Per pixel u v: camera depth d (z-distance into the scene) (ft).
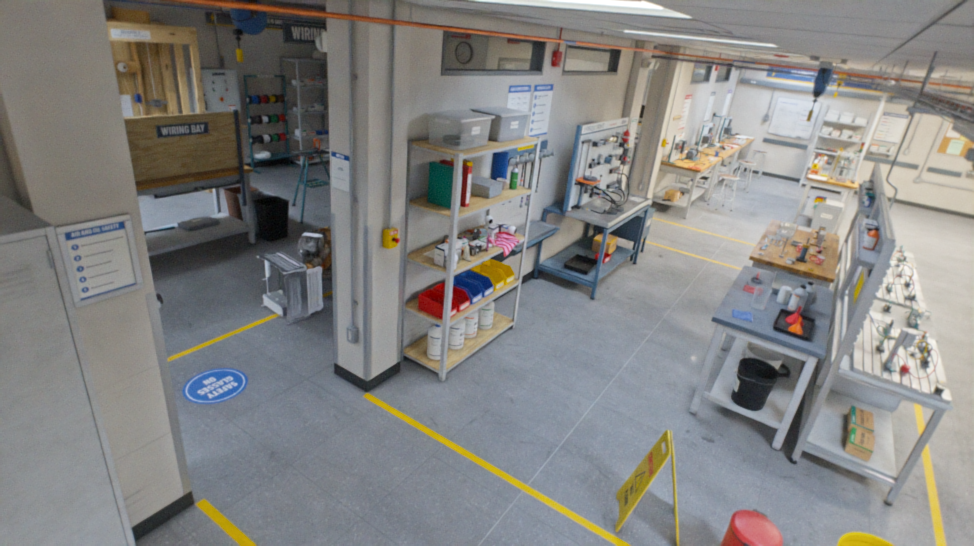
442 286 14.057
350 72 9.960
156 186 16.430
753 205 33.525
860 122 37.343
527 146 16.478
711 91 35.538
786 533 10.261
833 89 38.695
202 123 16.981
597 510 10.301
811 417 11.560
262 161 29.874
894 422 13.938
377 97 10.205
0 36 5.530
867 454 11.412
